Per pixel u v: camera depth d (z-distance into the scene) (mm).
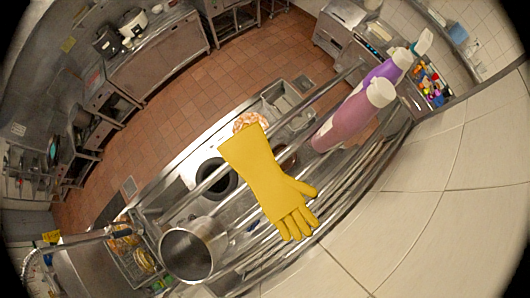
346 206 385
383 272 158
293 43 2281
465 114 201
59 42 602
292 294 256
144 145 1949
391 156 457
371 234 258
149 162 1903
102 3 688
